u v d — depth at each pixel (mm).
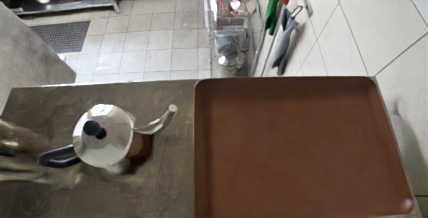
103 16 3048
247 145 391
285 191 359
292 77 427
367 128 402
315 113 415
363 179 363
